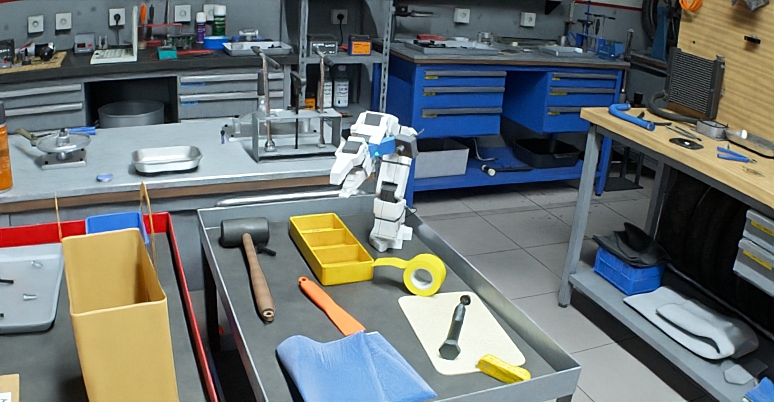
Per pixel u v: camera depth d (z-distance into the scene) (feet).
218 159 5.150
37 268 3.833
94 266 2.774
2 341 3.064
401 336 3.472
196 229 4.973
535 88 12.549
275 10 11.749
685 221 9.113
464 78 11.437
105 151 5.213
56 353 3.044
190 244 5.001
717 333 6.927
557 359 3.210
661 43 13.774
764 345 7.293
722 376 6.697
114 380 2.281
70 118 9.194
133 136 5.645
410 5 12.677
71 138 4.992
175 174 4.775
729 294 8.586
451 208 12.530
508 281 9.885
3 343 3.049
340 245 4.441
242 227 4.275
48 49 8.926
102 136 5.613
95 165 4.877
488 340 3.462
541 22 13.912
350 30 12.438
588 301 9.412
